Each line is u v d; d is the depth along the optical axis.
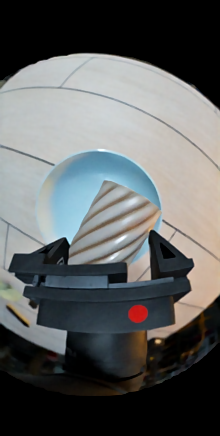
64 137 0.304
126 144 0.291
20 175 0.354
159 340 0.529
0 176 0.363
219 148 0.231
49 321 0.066
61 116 0.282
